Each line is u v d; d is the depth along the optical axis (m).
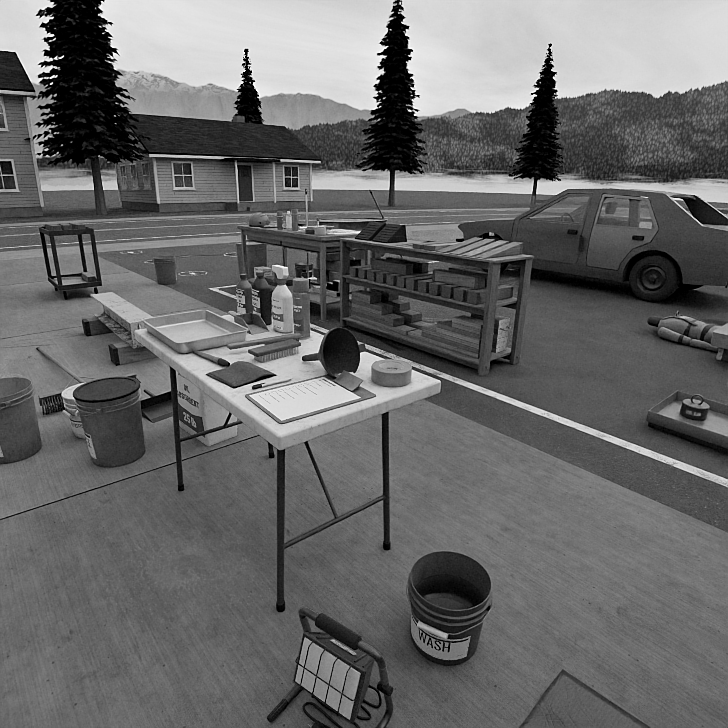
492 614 1.597
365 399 1.413
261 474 2.373
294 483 2.306
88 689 1.315
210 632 1.513
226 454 2.544
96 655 1.418
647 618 1.574
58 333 4.562
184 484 2.279
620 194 6.395
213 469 2.406
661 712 1.271
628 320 5.342
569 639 1.502
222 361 1.645
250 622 1.554
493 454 2.584
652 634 1.513
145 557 1.818
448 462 2.504
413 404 3.170
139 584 1.691
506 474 2.402
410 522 2.048
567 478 2.371
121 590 1.662
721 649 1.452
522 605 1.633
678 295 6.757
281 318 2.015
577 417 3.017
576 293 6.708
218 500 2.168
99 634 1.488
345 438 2.729
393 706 1.252
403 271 4.211
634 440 2.741
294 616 1.581
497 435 2.785
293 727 1.240
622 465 2.487
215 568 1.777
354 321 4.710
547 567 1.802
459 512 2.115
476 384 3.508
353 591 1.687
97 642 1.461
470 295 3.602
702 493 2.249
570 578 1.749
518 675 1.387
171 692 1.319
